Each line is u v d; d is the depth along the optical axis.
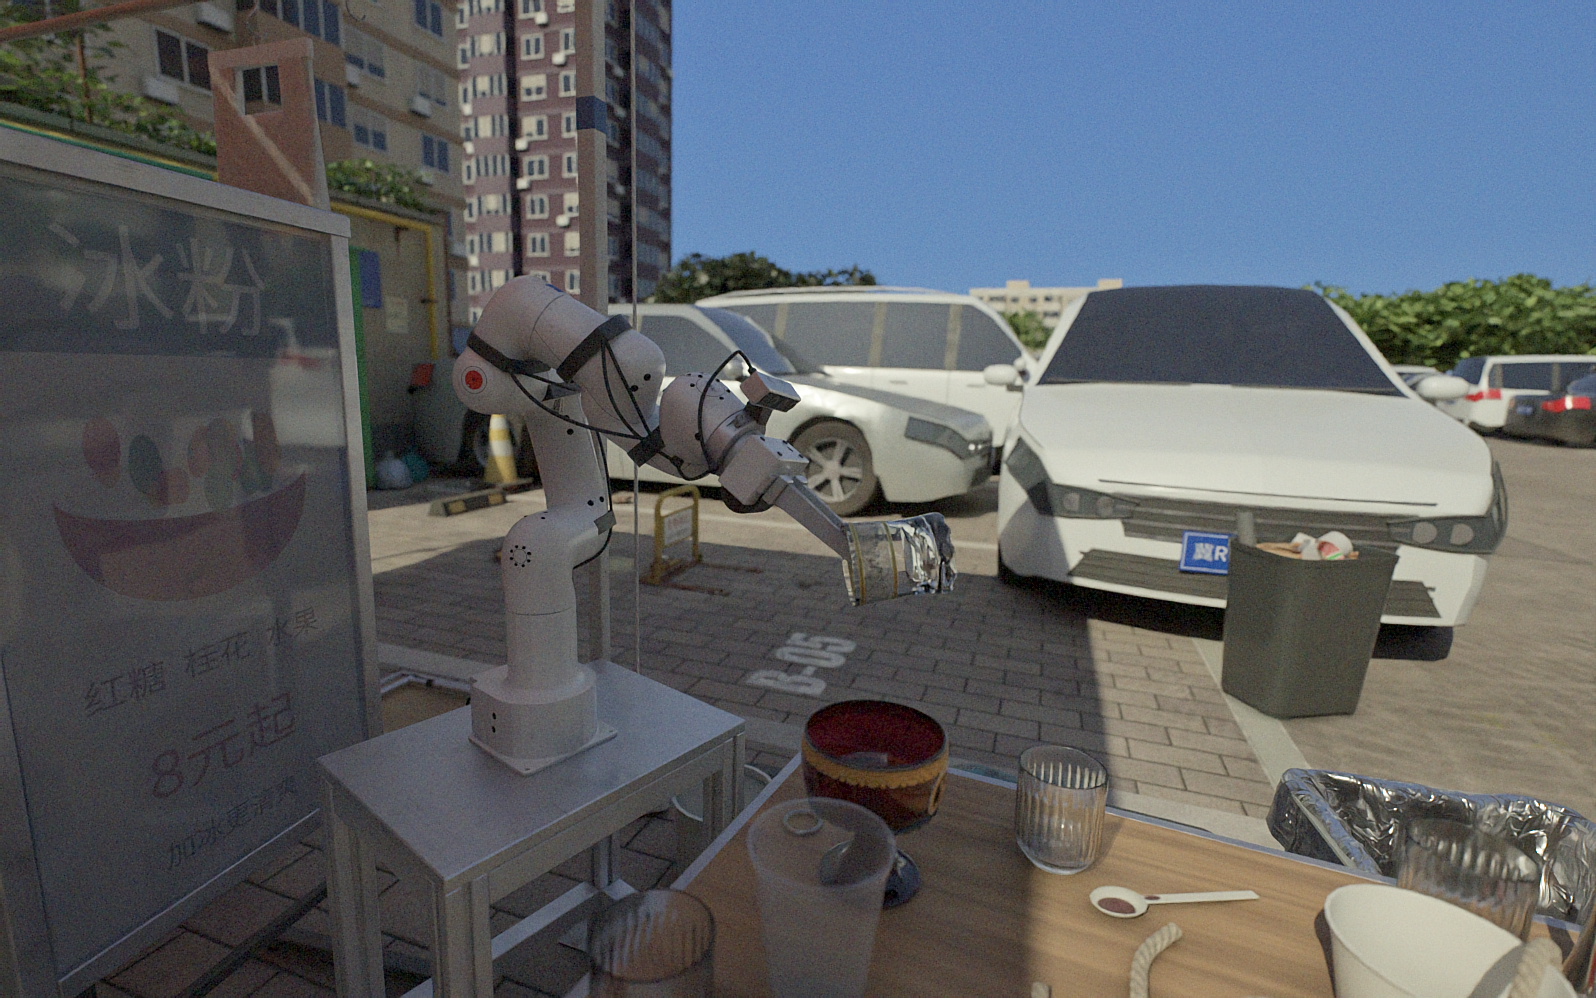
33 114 3.869
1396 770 1.837
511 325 0.759
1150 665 2.470
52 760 0.718
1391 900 0.507
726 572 3.442
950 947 0.532
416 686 2.097
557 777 0.795
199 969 1.132
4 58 3.800
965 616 2.916
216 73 1.226
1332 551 2.046
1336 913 0.498
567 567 0.826
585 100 0.993
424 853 0.666
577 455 0.914
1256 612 2.113
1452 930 0.489
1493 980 0.469
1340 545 2.106
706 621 2.765
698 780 0.885
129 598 0.776
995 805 0.718
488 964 0.680
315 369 0.978
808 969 0.509
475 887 0.658
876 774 0.530
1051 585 3.394
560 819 0.724
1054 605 3.094
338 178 5.787
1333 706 2.105
